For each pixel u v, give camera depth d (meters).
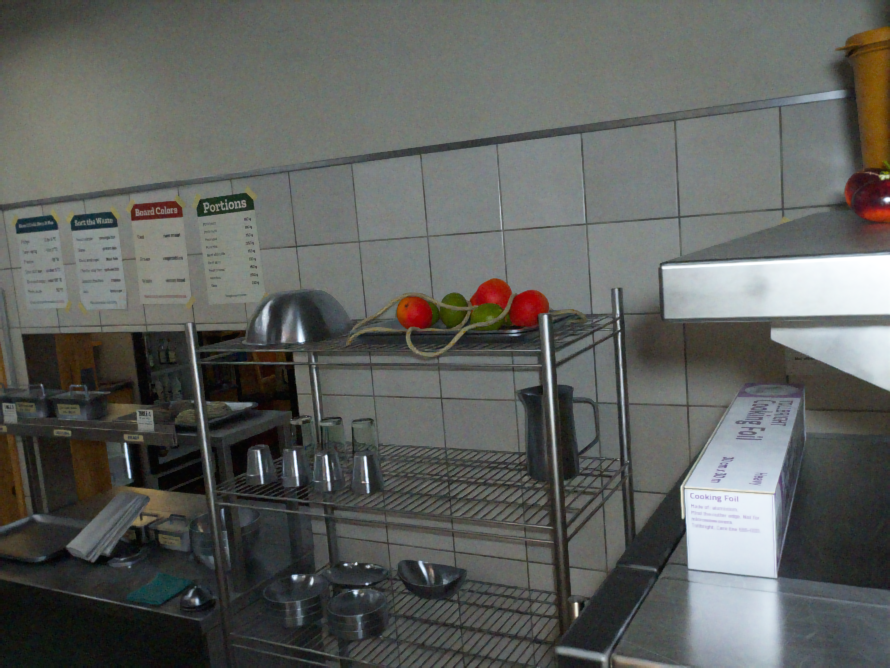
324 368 2.221
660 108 1.712
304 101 2.124
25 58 2.592
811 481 0.657
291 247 2.210
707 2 1.638
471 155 1.922
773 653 0.414
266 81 2.171
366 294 2.120
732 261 0.360
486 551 2.072
